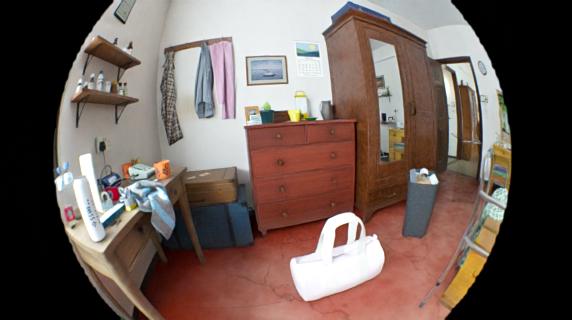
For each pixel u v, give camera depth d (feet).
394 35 4.455
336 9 5.861
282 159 4.745
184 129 5.508
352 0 5.908
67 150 1.035
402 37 4.541
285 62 5.820
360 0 5.979
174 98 5.034
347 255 2.963
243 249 4.511
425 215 3.551
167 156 5.498
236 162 6.070
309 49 5.926
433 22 5.485
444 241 3.122
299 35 5.789
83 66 1.057
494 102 3.205
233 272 3.601
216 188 4.271
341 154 5.098
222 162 5.967
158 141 5.258
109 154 2.499
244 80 5.689
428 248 3.191
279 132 4.618
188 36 4.930
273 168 4.732
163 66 4.617
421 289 2.066
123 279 0.835
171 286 2.814
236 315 2.354
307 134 4.781
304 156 4.862
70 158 1.138
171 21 4.589
